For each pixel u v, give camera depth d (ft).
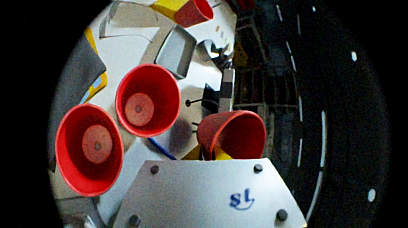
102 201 0.307
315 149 11.403
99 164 0.312
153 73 0.384
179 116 0.857
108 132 0.364
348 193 4.736
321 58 8.095
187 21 0.512
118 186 0.437
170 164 0.198
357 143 4.371
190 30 0.694
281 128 14.865
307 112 12.325
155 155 0.699
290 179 13.338
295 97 5.876
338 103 7.224
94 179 0.211
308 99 12.116
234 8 1.238
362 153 3.324
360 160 3.599
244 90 8.246
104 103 0.317
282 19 8.260
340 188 6.829
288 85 6.134
